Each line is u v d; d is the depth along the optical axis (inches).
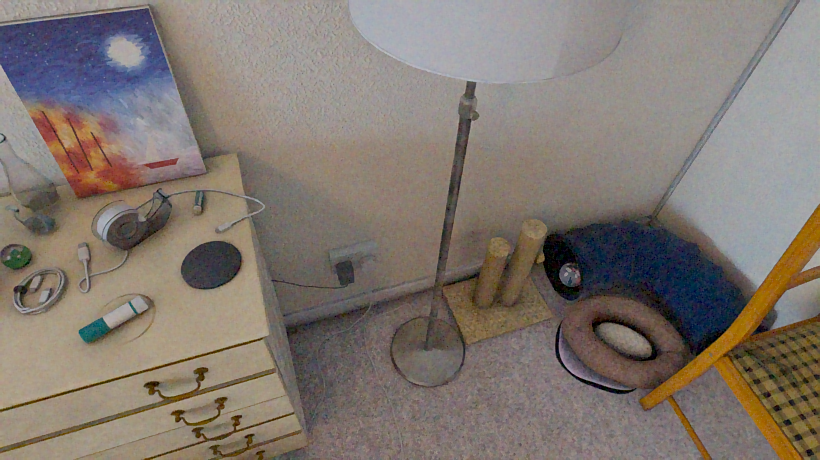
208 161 39.33
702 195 67.04
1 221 34.54
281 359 40.38
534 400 59.97
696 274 62.30
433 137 47.90
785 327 48.46
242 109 38.52
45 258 32.68
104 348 28.78
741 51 53.69
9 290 30.99
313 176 46.48
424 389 60.30
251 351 31.32
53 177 37.43
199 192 36.33
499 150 52.69
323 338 64.14
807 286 55.86
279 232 50.83
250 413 39.10
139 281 31.84
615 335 62.23
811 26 49.22
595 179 63.45
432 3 21.06
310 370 61.26
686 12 46.52
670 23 46.92
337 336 64.41
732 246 64.31
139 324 29.87
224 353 30.41
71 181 35.15
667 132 60.82
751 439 57.93
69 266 32.35
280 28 34.65
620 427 58.27
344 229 54.02
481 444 56.39
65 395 28.07
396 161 48.70
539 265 73.25
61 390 27.19
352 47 37.66
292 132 41.81
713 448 57.10
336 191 49.07
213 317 30.39
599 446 56.76
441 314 67.18
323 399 58.98
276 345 38.73
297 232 51.78
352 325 65.29
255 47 35.08
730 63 54.64
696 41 50.05
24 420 28.61
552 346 64.76
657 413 59.53
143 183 37.08
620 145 59.54
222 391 33.89
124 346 28.91
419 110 44.69
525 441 56.80
